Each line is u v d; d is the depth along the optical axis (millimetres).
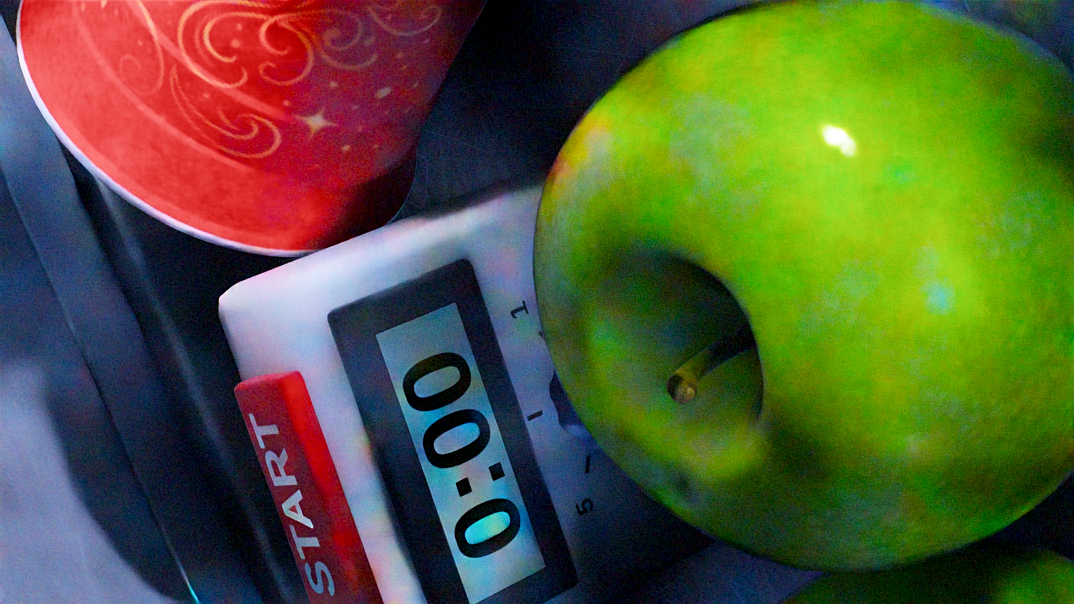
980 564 237
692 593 333
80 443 356
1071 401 201
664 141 202
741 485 209
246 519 367
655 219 203
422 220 284
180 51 274
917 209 190
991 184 193
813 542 209
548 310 224
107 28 280
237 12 268
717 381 218
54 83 287
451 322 267
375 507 266
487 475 269
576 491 282
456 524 266
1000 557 241
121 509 358
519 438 273
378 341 261
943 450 195
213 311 372
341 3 265
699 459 214
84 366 361
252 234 293
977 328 190
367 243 273
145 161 284
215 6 268
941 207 190
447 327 267
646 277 213
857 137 192
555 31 308
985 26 215
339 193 297
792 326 193
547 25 309
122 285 372
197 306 370
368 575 270
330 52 272
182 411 371
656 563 290
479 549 268
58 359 358
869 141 192
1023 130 199
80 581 348
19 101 365
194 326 368
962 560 238
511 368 276
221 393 368
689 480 217
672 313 217
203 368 367
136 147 283
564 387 230
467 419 268
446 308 267
